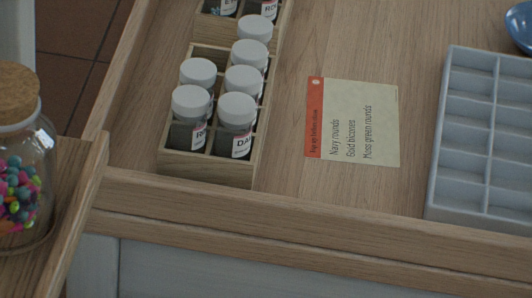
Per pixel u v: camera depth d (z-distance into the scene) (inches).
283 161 41.41
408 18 47.98
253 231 38.62
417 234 37.82
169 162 38.71
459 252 38.03
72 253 30.28
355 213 37.90
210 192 37.98
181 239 39.10
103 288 40.89
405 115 43.74
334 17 47.57
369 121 43.28
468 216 39.19
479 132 42.36
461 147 42.54
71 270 40.60
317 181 40.86
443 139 42.75
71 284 40.98
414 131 43.17
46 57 100.25
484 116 43.61
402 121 43.49
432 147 42.65
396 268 38.64
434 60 46.21
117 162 40.60
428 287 38.93
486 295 38.82
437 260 38.33
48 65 99.54
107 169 38.25
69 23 103.77
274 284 40.39
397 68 45.65
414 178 41.42
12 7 30.70
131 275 41.00
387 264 38.61
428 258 38.33
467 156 41.32
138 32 43.55
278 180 40.72
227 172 38.69
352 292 40.15
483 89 44.61
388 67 45.64
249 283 40.51
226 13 43.92
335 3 48.24
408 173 41.57
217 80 41.58
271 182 40.62
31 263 29.52
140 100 42.95
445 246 37.96
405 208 40.34
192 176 38.94
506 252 37.78
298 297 40.60
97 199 38.68
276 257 39.02
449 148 41.35
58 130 94.09
